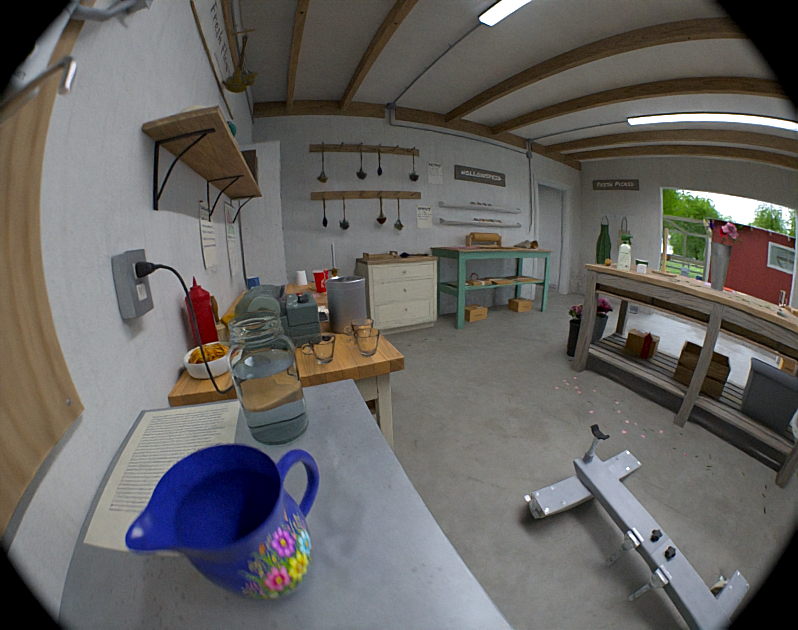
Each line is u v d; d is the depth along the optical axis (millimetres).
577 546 659
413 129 2799
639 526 501
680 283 1106
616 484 715
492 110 2569
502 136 3211
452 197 3245
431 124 2830
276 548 116
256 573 101
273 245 1801
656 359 1611
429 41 1354
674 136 1552
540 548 705
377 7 956
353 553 186
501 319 3367
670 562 305
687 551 363
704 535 366
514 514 892
